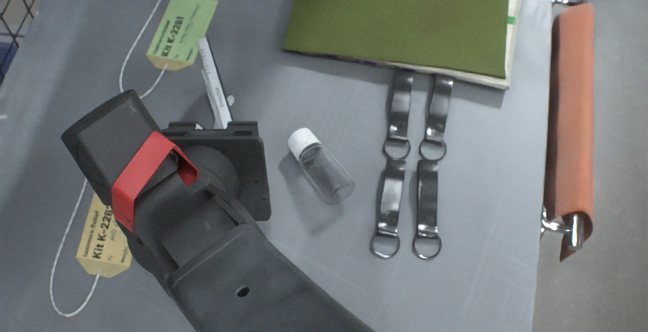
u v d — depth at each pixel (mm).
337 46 793
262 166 547
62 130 750
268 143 752
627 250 1563
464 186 738
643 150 1683
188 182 476
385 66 797
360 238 709
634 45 1829
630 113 1730
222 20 823
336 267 694
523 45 824
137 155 430
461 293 686
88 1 832
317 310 310
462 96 788
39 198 713
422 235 704
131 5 830
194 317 339
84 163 443
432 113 764
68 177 725
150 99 772
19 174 724
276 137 756
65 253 688
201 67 793
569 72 828
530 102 788
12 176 723
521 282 693
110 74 785
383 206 714
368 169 743
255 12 830
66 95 771
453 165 749
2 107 761
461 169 747
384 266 696
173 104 770
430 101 783
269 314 320
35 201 711
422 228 707
